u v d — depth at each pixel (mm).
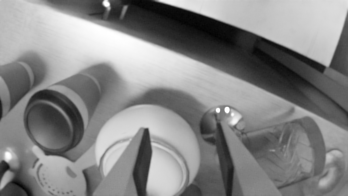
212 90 296
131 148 87
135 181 76
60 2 476
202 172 342
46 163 327
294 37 368
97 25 271
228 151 82
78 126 206
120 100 304
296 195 362
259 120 309
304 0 343
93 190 366
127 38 276
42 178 333
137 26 488
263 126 312
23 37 276
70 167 334
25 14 265
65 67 291
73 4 475
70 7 428
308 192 328
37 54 285
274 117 307
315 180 319
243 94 296
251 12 358
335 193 365
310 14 351
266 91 295
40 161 325
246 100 299
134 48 280
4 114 224
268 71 710
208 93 297
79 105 215
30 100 197
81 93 229
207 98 300
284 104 299
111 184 68
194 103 303
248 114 306
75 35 275
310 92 603
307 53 376
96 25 271
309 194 329
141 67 288
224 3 355
